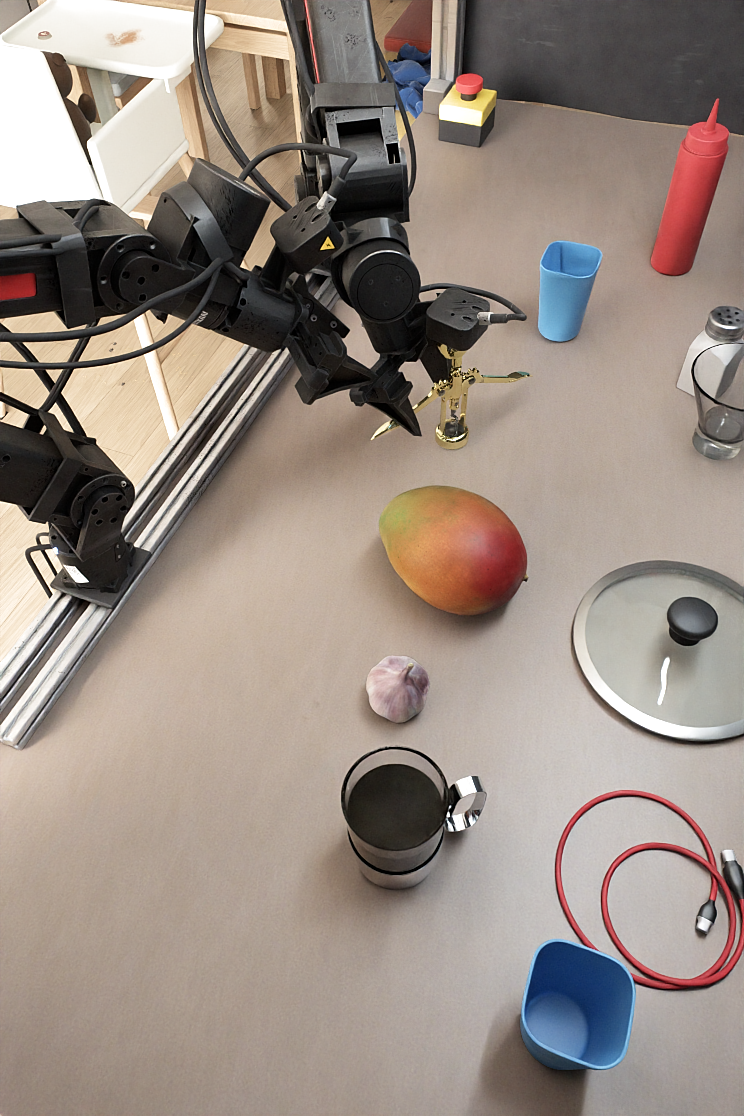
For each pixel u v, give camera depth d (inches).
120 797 28.26
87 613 31.68
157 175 73.86
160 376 78.67
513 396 39.02
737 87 50.06
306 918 25.81
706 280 43.56
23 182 69.25
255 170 28.88
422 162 51.19
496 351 40.89
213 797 28.15
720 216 46.82
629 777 28.11
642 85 51.62
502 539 29.72
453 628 31.73
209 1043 23.95
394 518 30.97
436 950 25.17
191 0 77.95
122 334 96.99
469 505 30.24
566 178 49.62
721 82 50.27
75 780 28.67
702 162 39.13
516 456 36.80
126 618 32.46
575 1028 23.79
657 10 48.50
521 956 25.01
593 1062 21.63
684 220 41.42
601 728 29.17
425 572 29.86
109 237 23.32
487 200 48.56
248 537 34.62
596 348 40.78
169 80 71.33
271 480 36.43
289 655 31.26
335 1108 22.96
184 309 26.69
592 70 52.25
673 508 34.80
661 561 32.78
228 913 25.97
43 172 67.48
